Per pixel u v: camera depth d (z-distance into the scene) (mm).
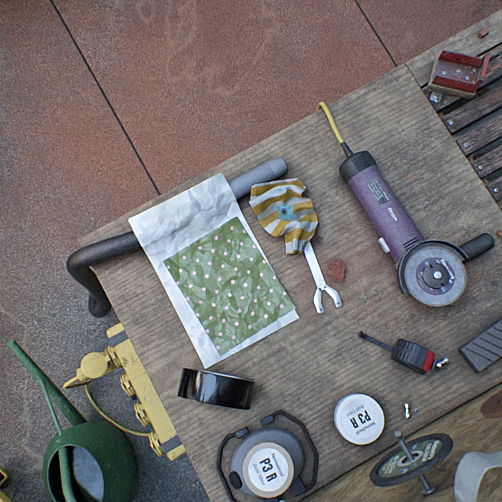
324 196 1173
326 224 1162
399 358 1056
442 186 1174
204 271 1144
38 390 1896
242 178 1142
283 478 990
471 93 1187
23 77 2086
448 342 1120
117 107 2067
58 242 1981
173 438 1216
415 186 1175
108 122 2055
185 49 2103
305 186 1177
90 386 1896
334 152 1189
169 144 2042
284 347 1120
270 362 1115
